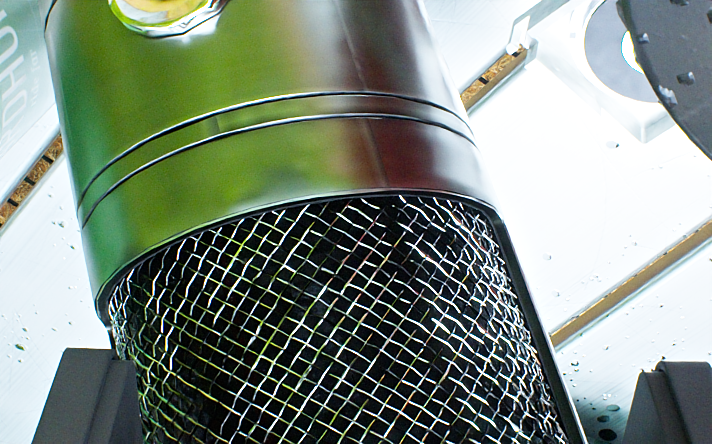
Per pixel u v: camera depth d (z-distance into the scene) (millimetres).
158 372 144
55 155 1287
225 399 137
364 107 150
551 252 342
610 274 343
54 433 118
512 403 139
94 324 395
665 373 131
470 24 305
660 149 315
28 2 233
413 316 140
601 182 325
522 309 154
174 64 152
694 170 317
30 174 1310
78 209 163
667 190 322
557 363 151
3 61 224
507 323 148
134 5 154
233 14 153
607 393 370
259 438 134
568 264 343
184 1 152
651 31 87
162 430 142
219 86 149
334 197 143
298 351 135
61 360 129
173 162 147
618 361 361
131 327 149
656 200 325
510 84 313
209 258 144
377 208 144
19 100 233
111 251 151
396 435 132
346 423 132
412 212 148
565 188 328
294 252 141
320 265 139
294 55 151
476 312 144
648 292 344
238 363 138
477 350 140
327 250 142
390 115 151
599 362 363
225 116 147
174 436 142
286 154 144
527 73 310
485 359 140
